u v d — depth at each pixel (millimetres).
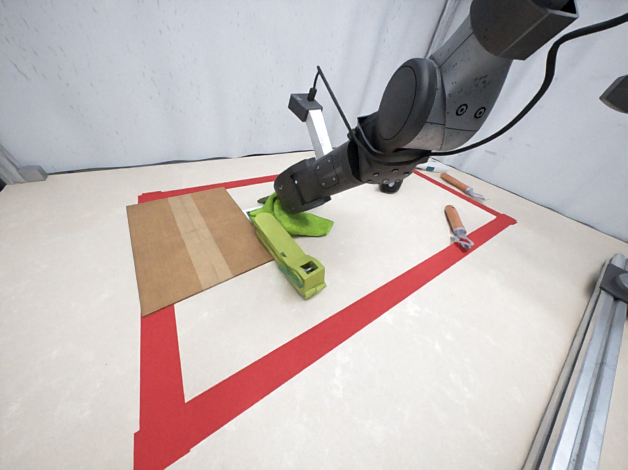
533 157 706
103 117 478
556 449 198
